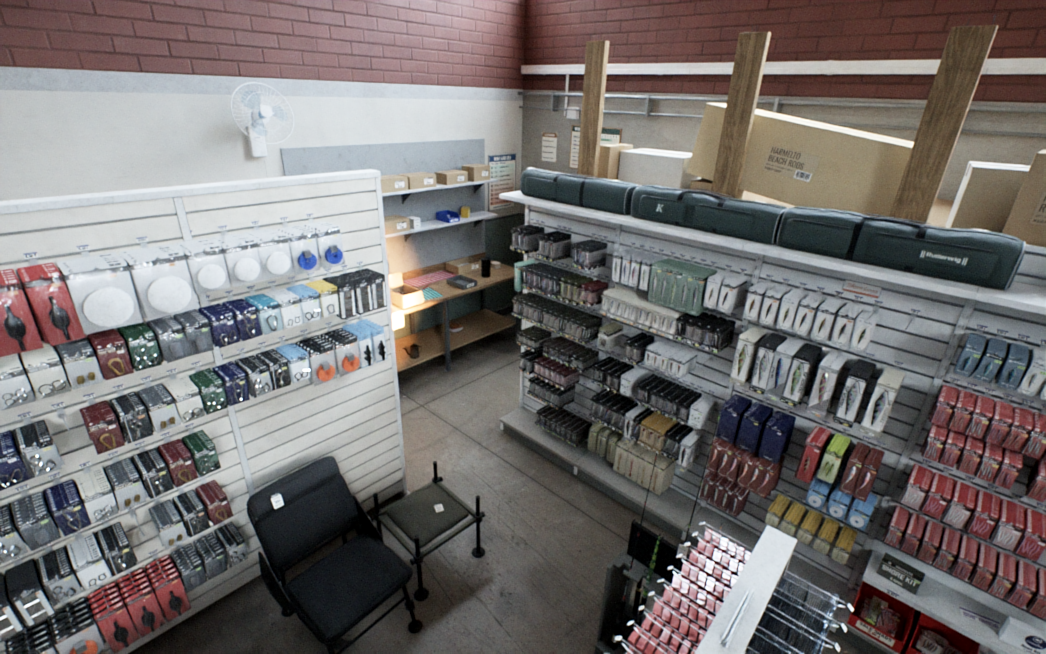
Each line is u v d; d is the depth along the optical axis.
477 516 3.061
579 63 5.131
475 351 5.706
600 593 2.973
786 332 2.734
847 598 2.824
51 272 1.746
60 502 1.984
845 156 2.498
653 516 3.450
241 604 2.839
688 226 2.716
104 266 1.847
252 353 2.522
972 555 2.319
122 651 2.499
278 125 3.970
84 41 3.044
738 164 2.752
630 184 2.953
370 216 2.769
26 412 1.948
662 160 3.204
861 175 2.476
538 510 3.551
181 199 2.104
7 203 1.753
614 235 3.304
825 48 3.721
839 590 2.869
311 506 2.675
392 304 4.672
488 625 2.772
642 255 3.113
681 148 4.667
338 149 4.363
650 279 3.005
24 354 1.837
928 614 2.431
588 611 2.866
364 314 2.932
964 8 3.181
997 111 3.158
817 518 2.861
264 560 2.487
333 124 4.280
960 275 1.986
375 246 2.855
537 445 4.092
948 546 2.360
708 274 2.814
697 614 1.524
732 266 2.831
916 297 2.295
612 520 3.489
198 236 2.200
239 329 2.268
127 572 2.401
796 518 2.850
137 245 2.051
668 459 3.427
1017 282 2.047
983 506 2.235
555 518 3.489
